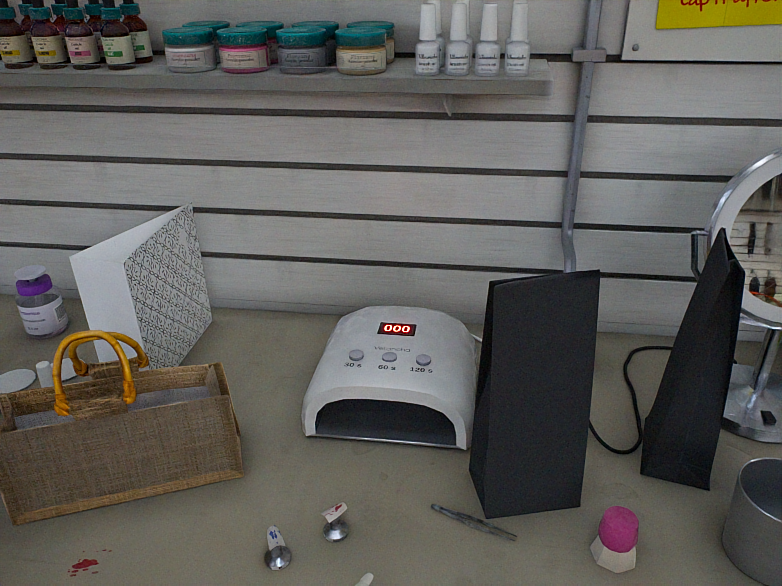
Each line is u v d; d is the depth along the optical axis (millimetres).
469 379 804
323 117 905
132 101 933
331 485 732
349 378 755
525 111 862
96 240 1057
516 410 635
